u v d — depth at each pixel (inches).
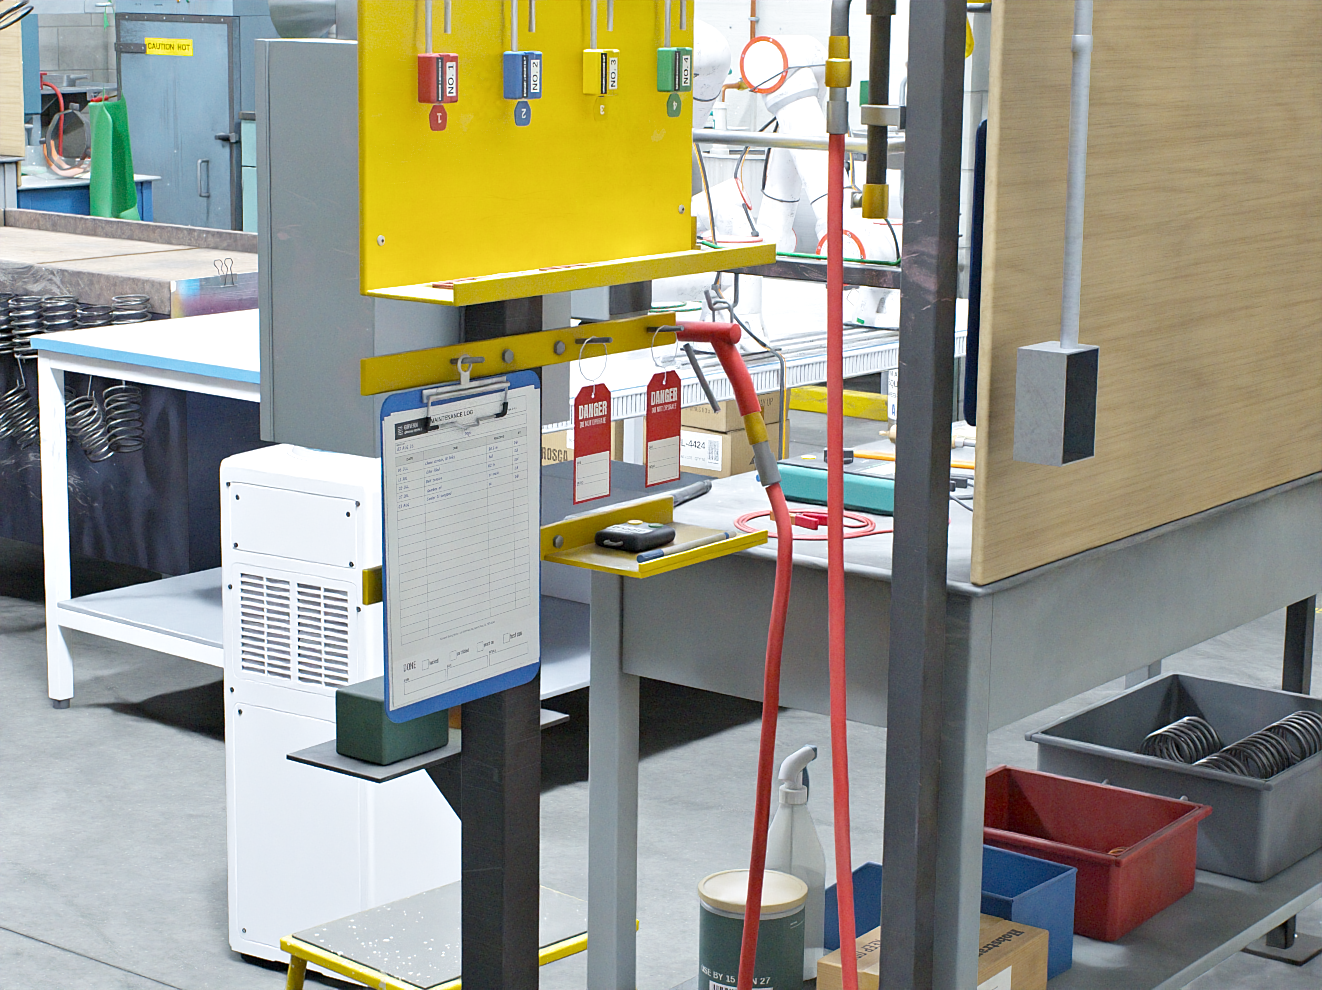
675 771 202.56
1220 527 128.64
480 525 102.13
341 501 152.33
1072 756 149.73
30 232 282.45
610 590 121.34
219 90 450.28
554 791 197.23
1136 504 118.48
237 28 447.18
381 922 136.35
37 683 224.69
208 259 259.11
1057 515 112.67
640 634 121.00
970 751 111.13
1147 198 115.54
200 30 450.93
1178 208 118.04
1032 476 110.48
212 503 233.72
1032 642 114.84
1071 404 106.39
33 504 244.74
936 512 107.55
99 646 237.10
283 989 158.44
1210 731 155.96
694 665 119.37
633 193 107.51
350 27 101.82
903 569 108.17
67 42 491.87
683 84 106.92
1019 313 107.85
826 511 122.30
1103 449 115.26
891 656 109.16
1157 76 114.82
